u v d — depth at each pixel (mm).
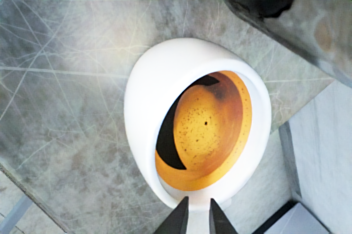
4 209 1095
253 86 164
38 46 154
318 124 1299
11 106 159
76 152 187
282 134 1615
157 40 182
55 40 156
